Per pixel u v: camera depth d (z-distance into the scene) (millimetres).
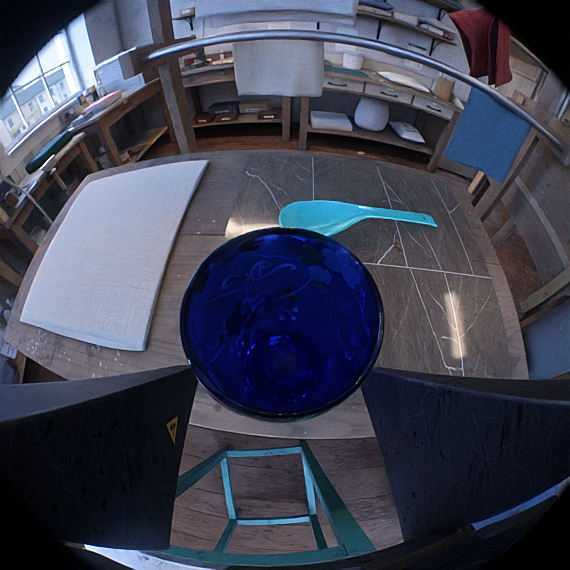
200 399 193
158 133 1821
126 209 306
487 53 226
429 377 56
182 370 73
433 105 1288
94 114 971
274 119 1884
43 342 200
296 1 222
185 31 1161
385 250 273
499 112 291
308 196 315
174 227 286
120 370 198
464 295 245
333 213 280
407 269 261
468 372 199
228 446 848
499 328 222
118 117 1127
